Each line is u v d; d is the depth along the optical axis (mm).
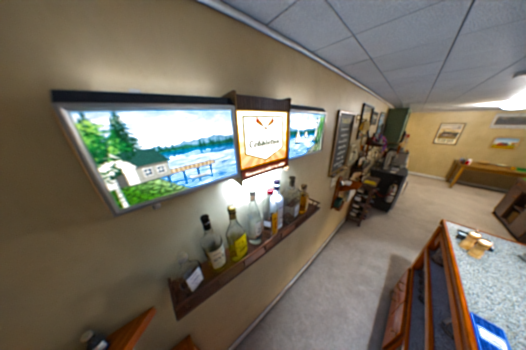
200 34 358
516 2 327
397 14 397
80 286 337
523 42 496
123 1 252
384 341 995
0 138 208
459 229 931
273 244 695
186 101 317
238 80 473
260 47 487
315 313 1299
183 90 376
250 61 479
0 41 183
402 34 494
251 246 687
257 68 506
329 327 1191
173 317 581
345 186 1653
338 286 1520
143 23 282
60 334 332
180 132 326
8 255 245
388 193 2508
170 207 448
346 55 682
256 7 380
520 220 1884
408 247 1930
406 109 2454
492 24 412
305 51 619
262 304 1210
